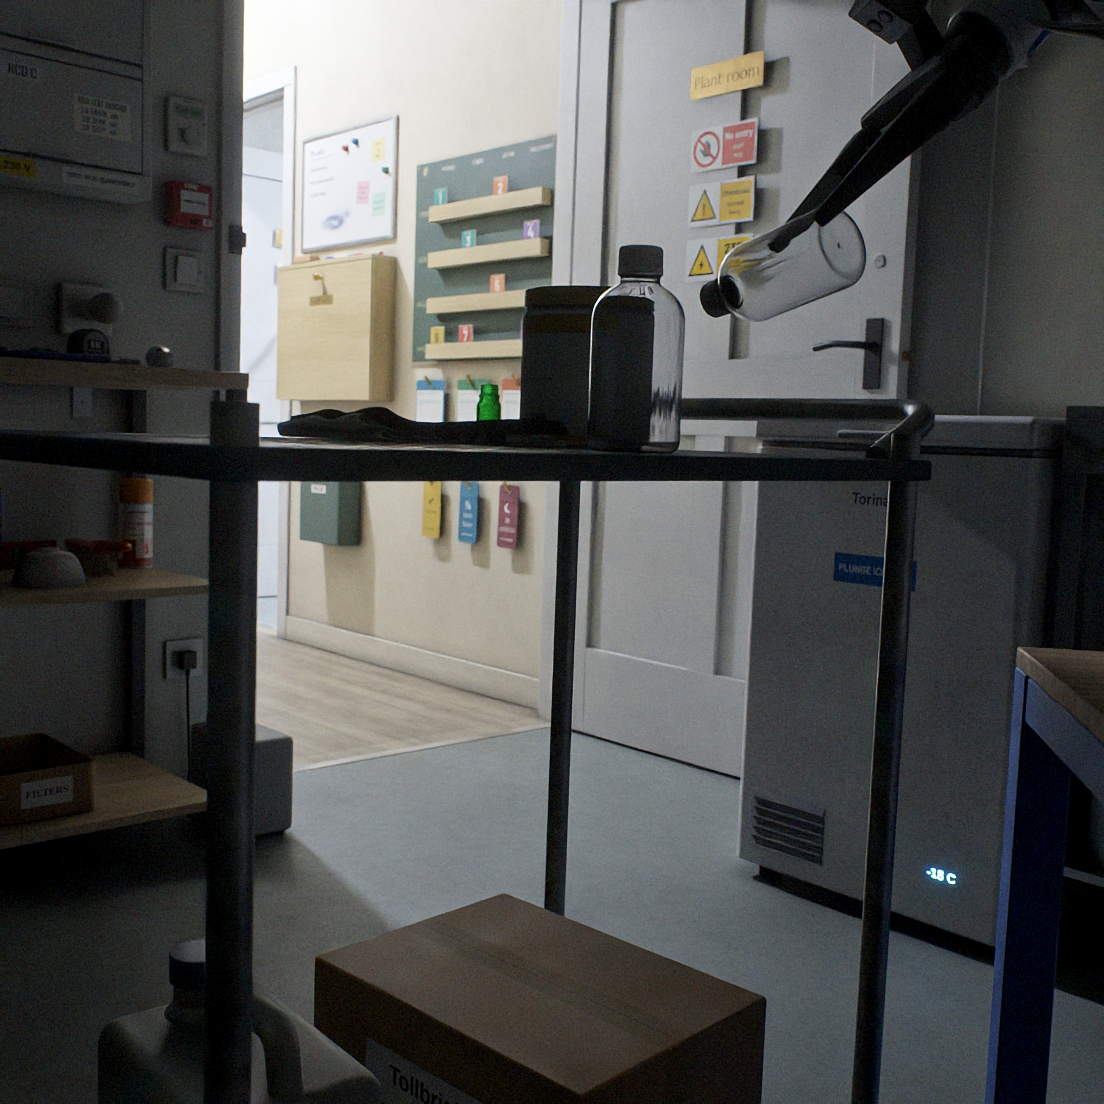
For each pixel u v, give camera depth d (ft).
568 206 11.138
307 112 14.765
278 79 15.134
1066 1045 5.619
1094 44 7.908
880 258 8.676
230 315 8.792
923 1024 5.774
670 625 10.335
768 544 7.408
